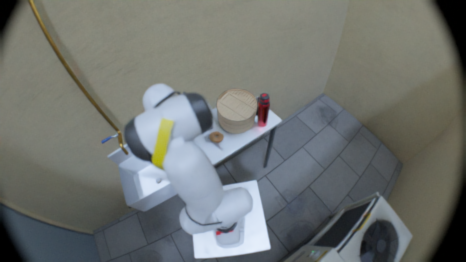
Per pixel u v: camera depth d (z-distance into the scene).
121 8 0.474
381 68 1.268
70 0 0.311
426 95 0.836
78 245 0.980
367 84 1.550
